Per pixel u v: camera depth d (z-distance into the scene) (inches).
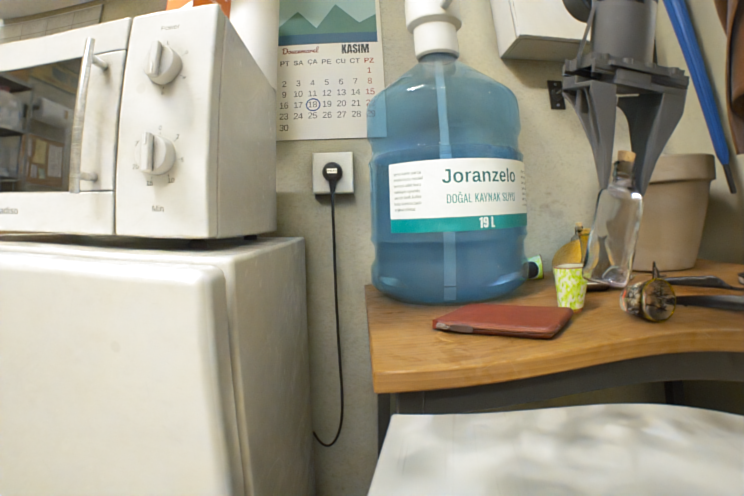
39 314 10.71
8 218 15.75
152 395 10.31
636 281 22.06
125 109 16.11
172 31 16.46
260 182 24.51
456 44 27.45
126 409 10.26
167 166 15.31
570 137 33.62
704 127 27.78
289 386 21.66
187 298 10.65
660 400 30.15
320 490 30.45
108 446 10.12
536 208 33.00
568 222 32.72
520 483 7.17
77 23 36.55
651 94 10.23
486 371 12.54
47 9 36.85
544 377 13.37
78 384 10.39
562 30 29.56
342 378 29.76
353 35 35.23
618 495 6.68
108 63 16.43
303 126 34.38
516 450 8.45
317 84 34.78
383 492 7.36
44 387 10.40
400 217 23.38
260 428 14.44
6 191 16.25
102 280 10.78
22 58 16.77
